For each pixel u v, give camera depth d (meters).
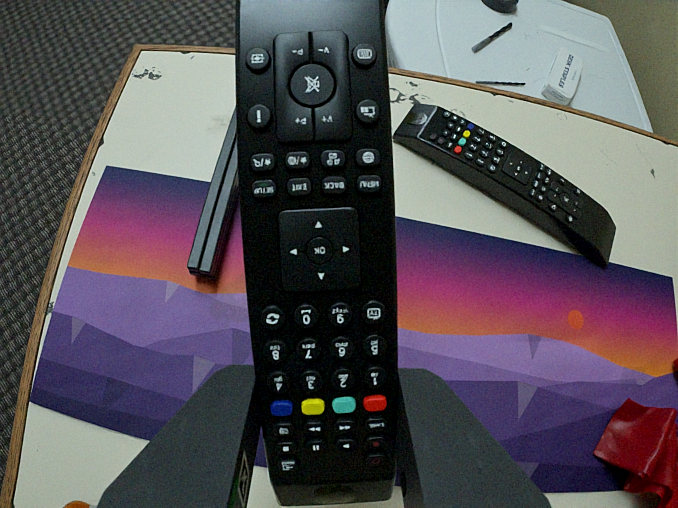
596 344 0.305
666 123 0.556
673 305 0.326
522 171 0.327
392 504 0.254
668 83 0.547
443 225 0.330
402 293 0.303
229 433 0.111
